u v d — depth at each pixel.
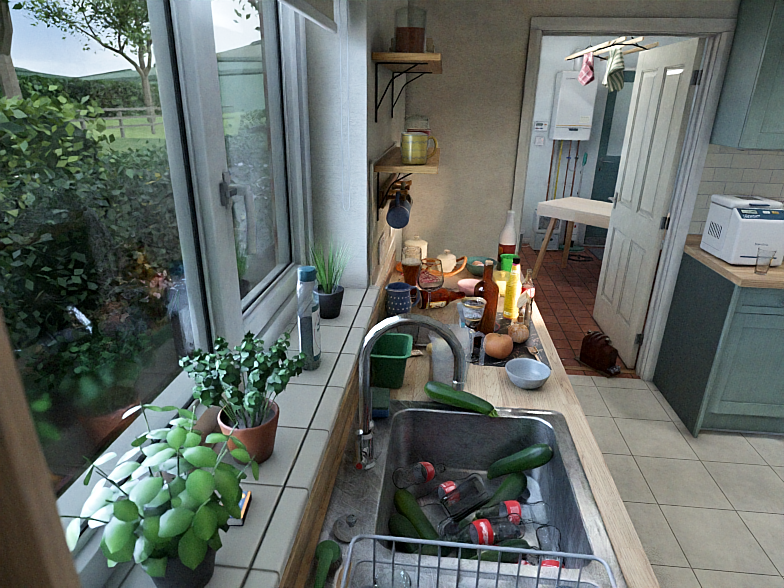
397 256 2.782
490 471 1.269
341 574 0.832
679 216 2.828
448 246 3.029
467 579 0.832
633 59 5.442
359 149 1.462
